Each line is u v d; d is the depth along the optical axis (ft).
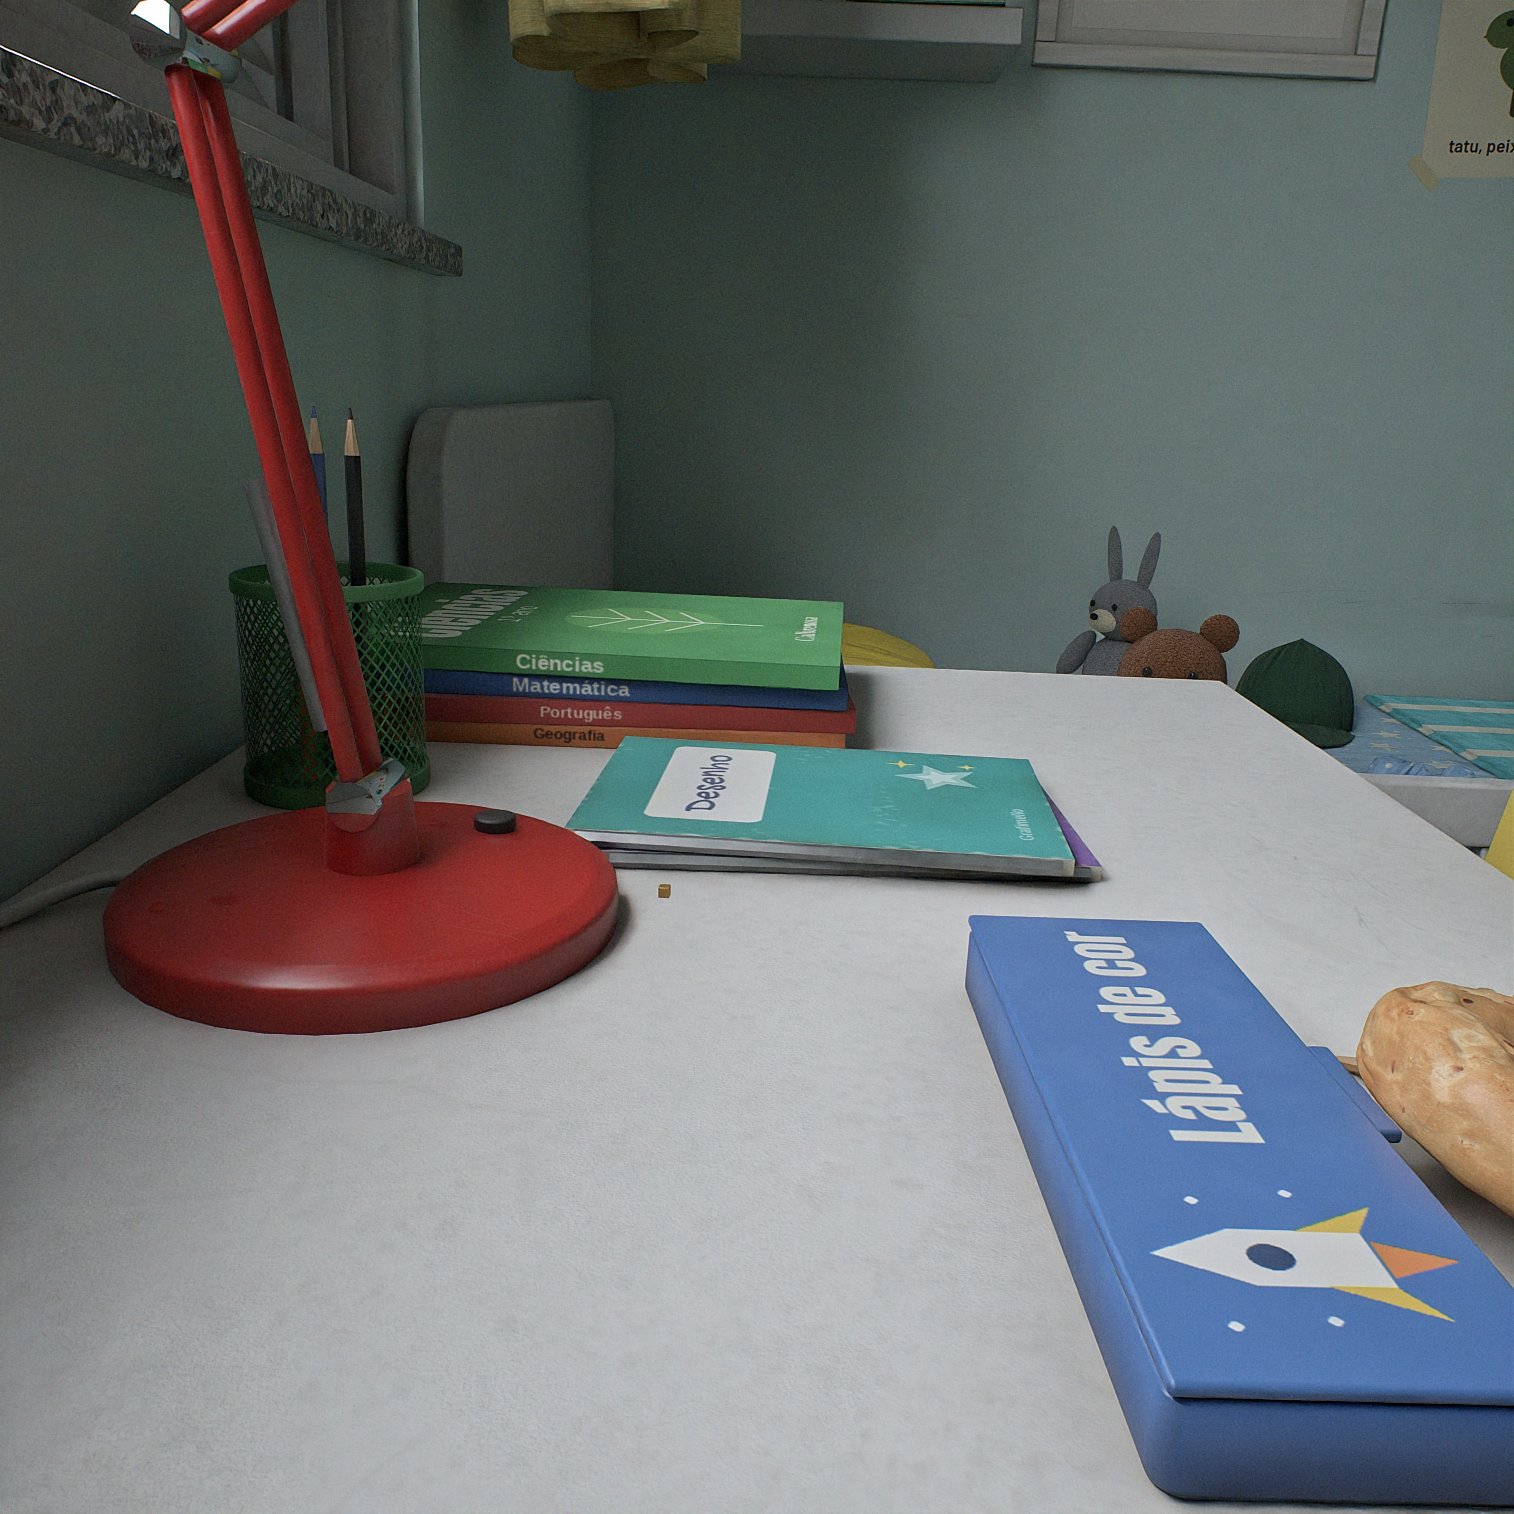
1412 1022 0.994
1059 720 2.502
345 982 1.208
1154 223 5.682
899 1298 0.889
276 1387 0.790
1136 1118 0.965
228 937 1.267
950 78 5.479
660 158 5.666
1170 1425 0.720
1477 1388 0.711
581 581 5.124
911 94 5.566
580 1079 1.151
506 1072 1.158
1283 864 1.762
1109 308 5.786
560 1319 0.857
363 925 1.299
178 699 1.967
